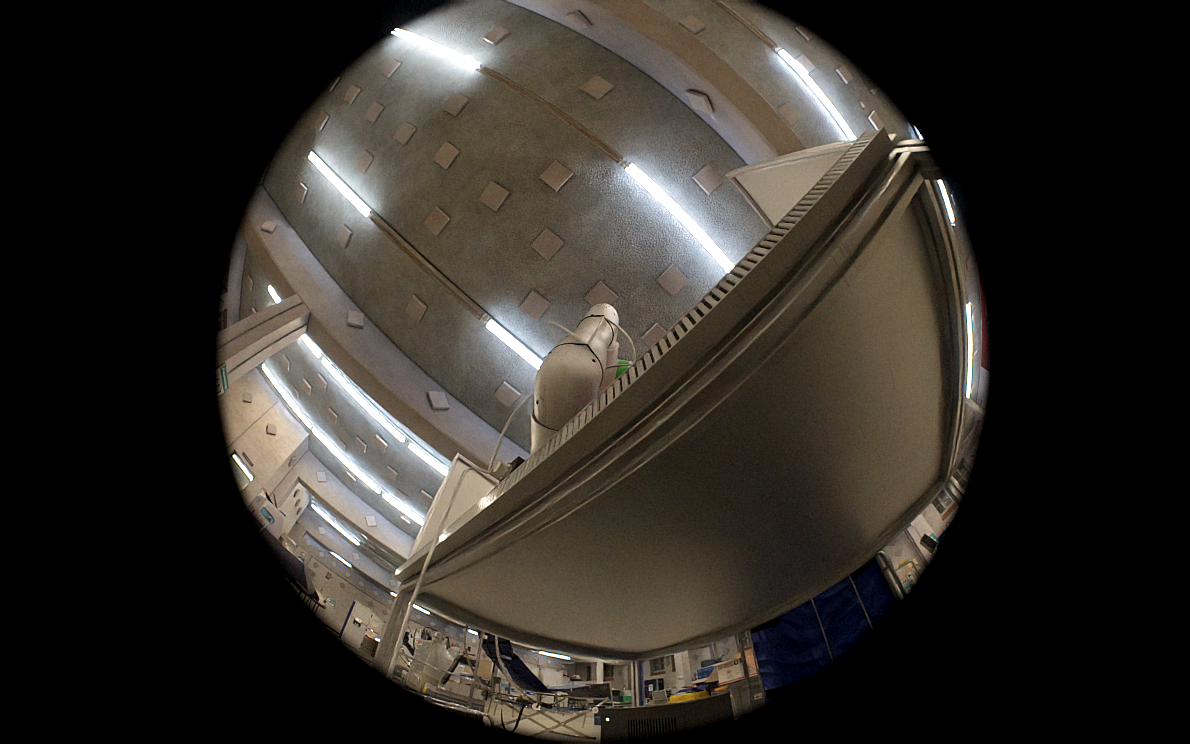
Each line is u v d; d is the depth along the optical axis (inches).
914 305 12.30
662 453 13.79
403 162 113.89
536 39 88.20
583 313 149.94
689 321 13.62
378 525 222.40
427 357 159.51
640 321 151.39
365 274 138.20
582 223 132.72
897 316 12.70
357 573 365.52
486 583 24.53
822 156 16.28
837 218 10.77
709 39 85.55
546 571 22.20
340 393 172.18
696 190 125.05
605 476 14.38
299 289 108.50
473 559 18.87
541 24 83.22
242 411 129.83
